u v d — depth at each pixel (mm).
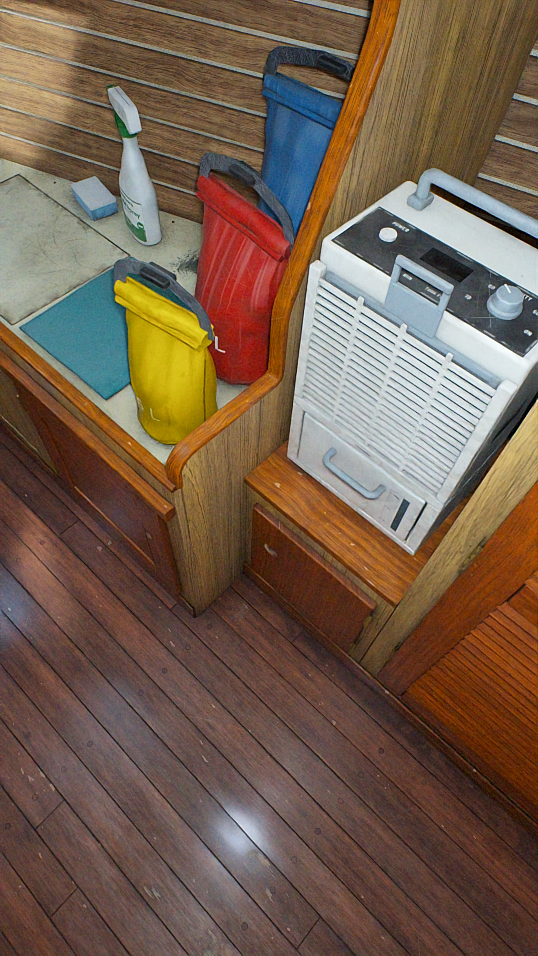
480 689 939
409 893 1154
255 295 888
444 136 854
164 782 1237
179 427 946
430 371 704
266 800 1227
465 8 697
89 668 1350
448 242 719
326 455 957
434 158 873
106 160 1309
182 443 866
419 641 978
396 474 886
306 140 916
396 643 1094
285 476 1092
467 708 1021
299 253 771
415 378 733
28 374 1083
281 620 1424
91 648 1373
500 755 1037
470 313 654
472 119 887
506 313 646
